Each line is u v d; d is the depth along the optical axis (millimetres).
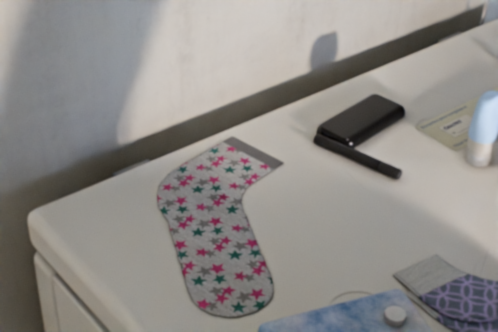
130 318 896
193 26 1182
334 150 1151
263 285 935
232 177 1100
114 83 1139
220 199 1061
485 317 898
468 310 906
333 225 1028
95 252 978
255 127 1204
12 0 988
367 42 1446
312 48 1363
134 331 887
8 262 1160
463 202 1071
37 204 1147
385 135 1195
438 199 1075
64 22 1047
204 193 1071
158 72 1179
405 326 847
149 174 1105
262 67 1308
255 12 1246
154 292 926
